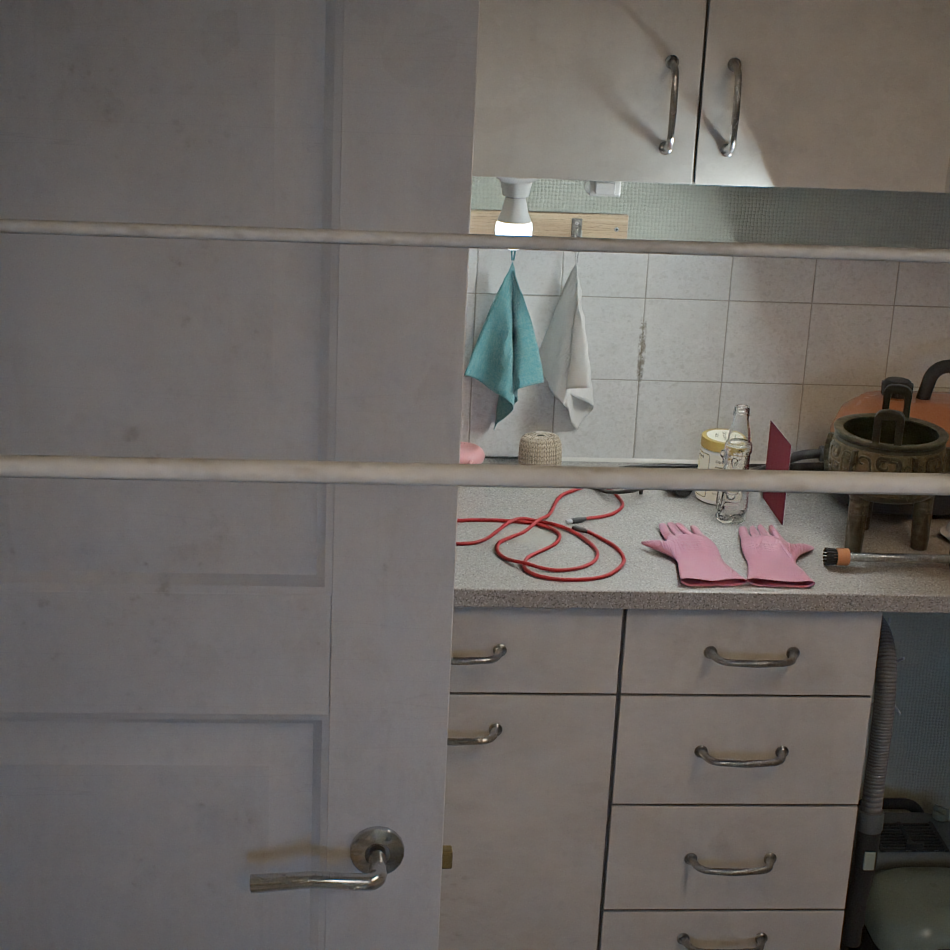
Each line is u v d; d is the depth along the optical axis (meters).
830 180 2.723
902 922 3.034
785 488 0.301
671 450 3.209
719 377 3.172
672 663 2.690
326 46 1.437
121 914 1.673
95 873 1.657
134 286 1.481
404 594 1.586
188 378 1.511
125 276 1.478
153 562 1.568
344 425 1.530
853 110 2.691
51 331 1.488
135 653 1.583
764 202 3.085
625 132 2.674
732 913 2.842
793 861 2.820
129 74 1.426
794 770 2.767
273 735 1.632
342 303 1.495
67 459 0.290
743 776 2.763
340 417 1.528
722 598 2.639
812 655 2.705
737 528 2.902
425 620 1.596
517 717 2.698
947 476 0.304
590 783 2.745
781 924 2.856
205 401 1.518
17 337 1.487
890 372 3.196
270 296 1.494
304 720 1.622
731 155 2.698
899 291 3.148
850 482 0.302
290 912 1.692
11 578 1.557
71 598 1.561
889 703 2.767
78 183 1.450
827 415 3.212
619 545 2.801
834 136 2.702
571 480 0.297
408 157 1.460
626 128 2.672
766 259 3.109
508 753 2.716
